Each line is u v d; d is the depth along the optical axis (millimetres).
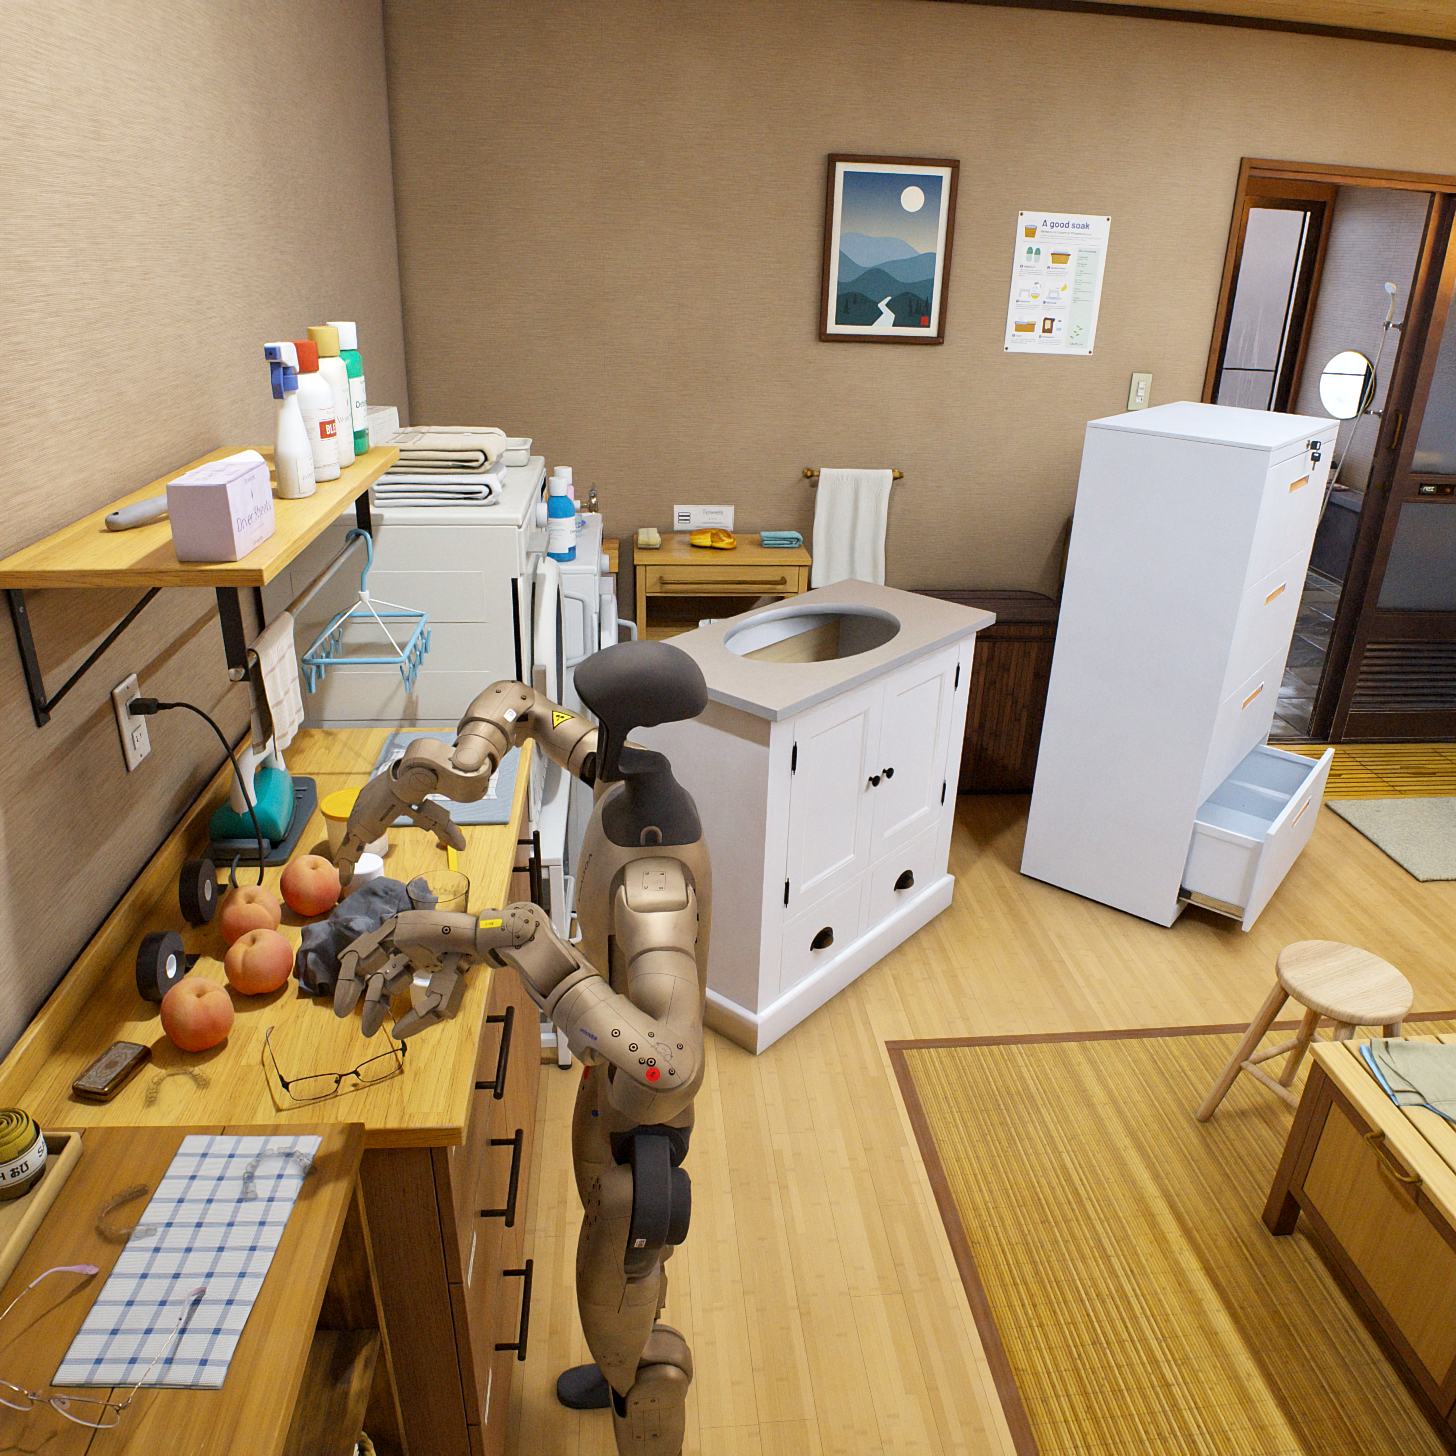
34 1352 832
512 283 3350
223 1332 858
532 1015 2216
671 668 1121
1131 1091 2458
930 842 2978
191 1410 798
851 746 2522
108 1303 877
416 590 2029
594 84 3149
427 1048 1264
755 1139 2299
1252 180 6660
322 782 1875
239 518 1182
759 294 3427
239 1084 1196
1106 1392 1779
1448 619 4126
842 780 2534
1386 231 6279
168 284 1617
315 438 1550
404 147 3170
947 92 3237
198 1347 845
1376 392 6434
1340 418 6767
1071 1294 1959
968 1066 2526
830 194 3307
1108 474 2788
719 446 3607
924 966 2881
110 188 1419
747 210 3325
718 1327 1883
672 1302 1927
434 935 1022
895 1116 2372
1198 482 2653
